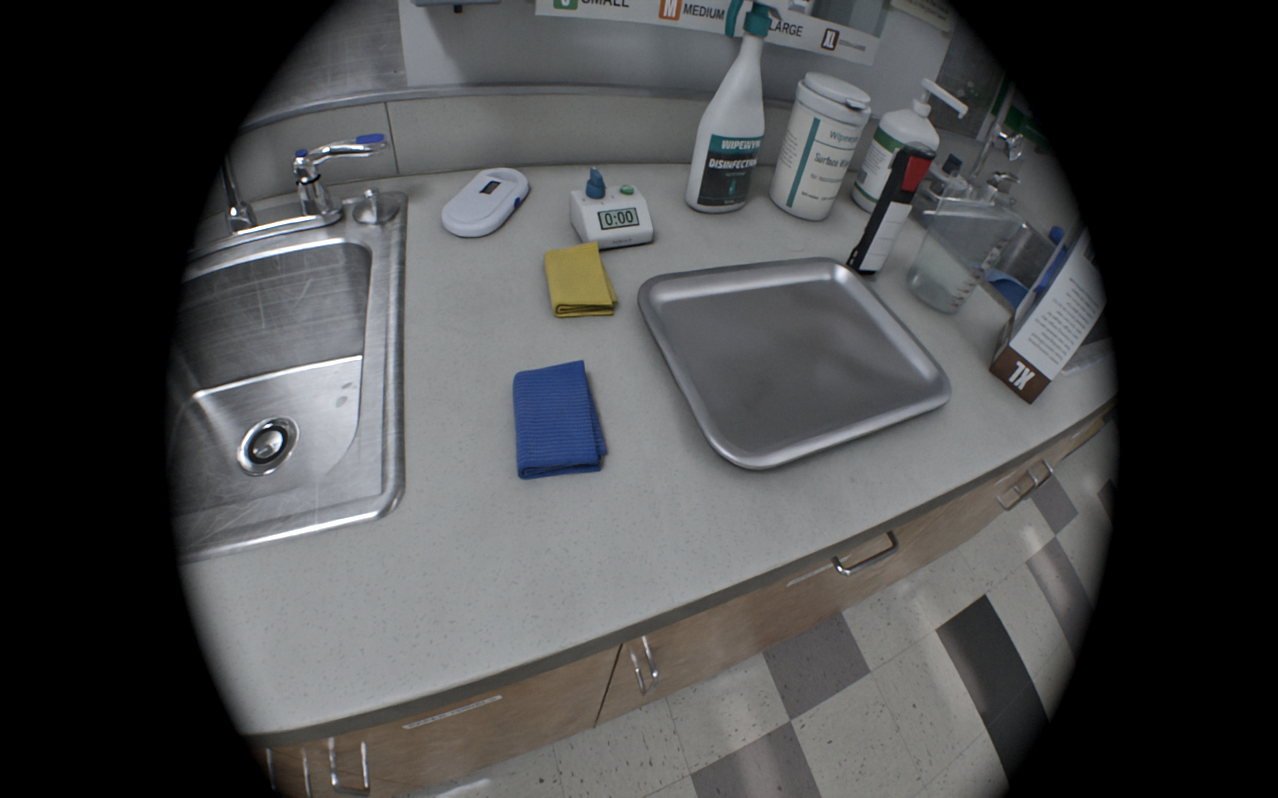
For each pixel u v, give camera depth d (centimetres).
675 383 41.3
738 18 52.1
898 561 88.2
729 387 41.5
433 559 28.4
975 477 40.7
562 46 54.9
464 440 34.1
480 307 43.3
